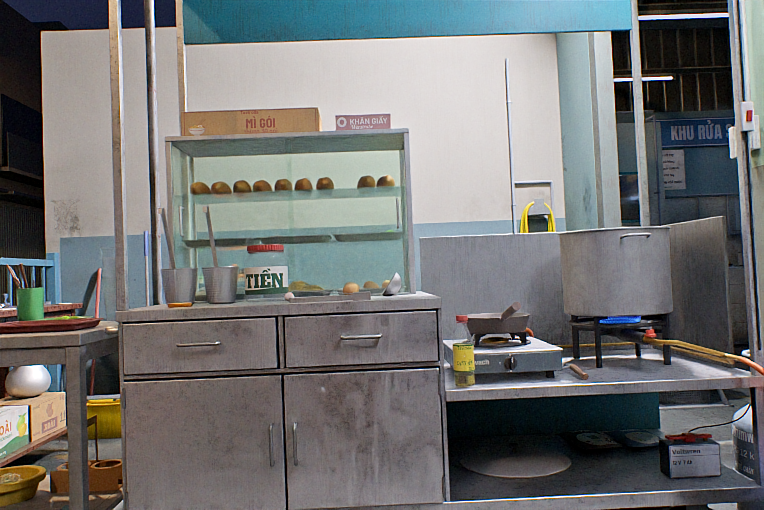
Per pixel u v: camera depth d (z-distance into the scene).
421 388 1.724
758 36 2.278
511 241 2.411
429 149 4.375
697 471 1.845
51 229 4.300
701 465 1.845
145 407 1.707
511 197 4.376
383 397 1.721
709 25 7.485
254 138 2.108
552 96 4.407
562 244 2.124
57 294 4.250
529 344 1.975
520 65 4.410
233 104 4.357
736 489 1.748
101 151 4.326
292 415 1.714
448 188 4.368
